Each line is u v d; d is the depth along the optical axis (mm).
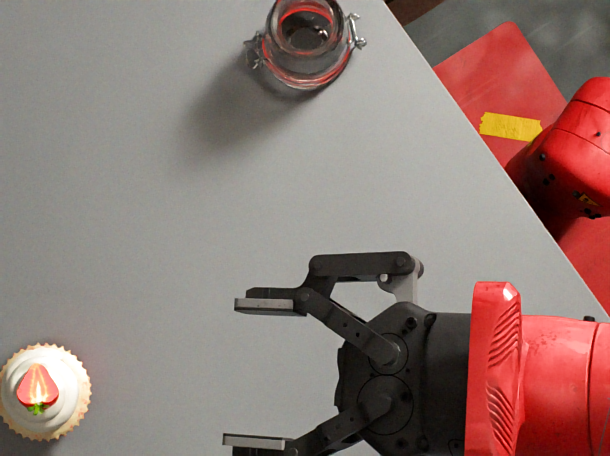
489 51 1400
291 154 950
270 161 950
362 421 662
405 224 945
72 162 952
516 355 596
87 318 941
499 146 1390
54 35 960
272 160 950
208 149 951
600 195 1062
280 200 948
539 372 614
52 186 950
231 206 948
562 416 610
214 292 942
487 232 944
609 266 1378
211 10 960
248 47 905
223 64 957
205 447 933
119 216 948
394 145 950
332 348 938
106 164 951
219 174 950
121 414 935
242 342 939
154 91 956
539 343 622
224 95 955
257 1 961
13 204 949
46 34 960
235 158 951
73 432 934
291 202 947
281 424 933
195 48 958
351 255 688
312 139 951
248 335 939
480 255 943
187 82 956
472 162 949
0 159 952
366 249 944
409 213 946
